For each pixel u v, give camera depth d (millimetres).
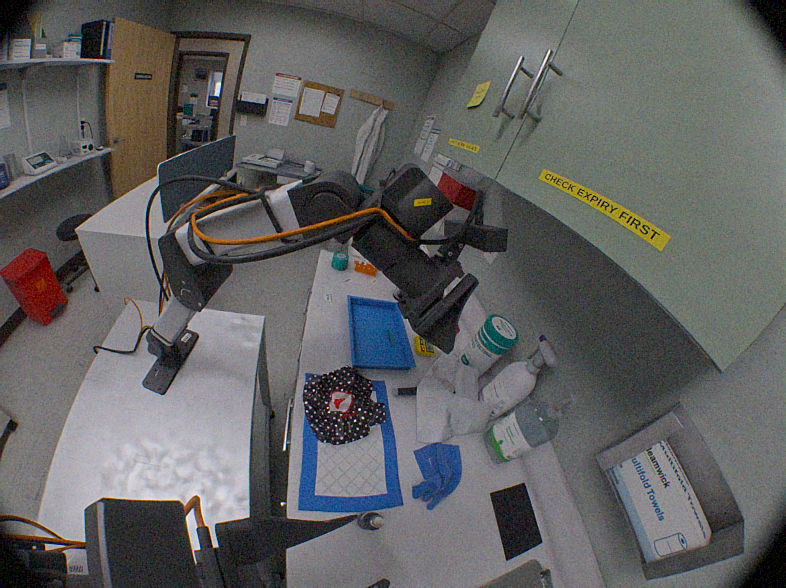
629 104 158
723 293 85
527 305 661
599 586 168
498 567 275
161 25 939
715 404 163
